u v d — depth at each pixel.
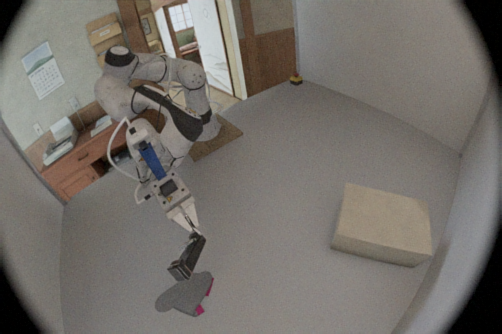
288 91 1.313
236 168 0.841
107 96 0.492
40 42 0.920
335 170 0.739
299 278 0.476
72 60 1.199
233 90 3.046
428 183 0.580
